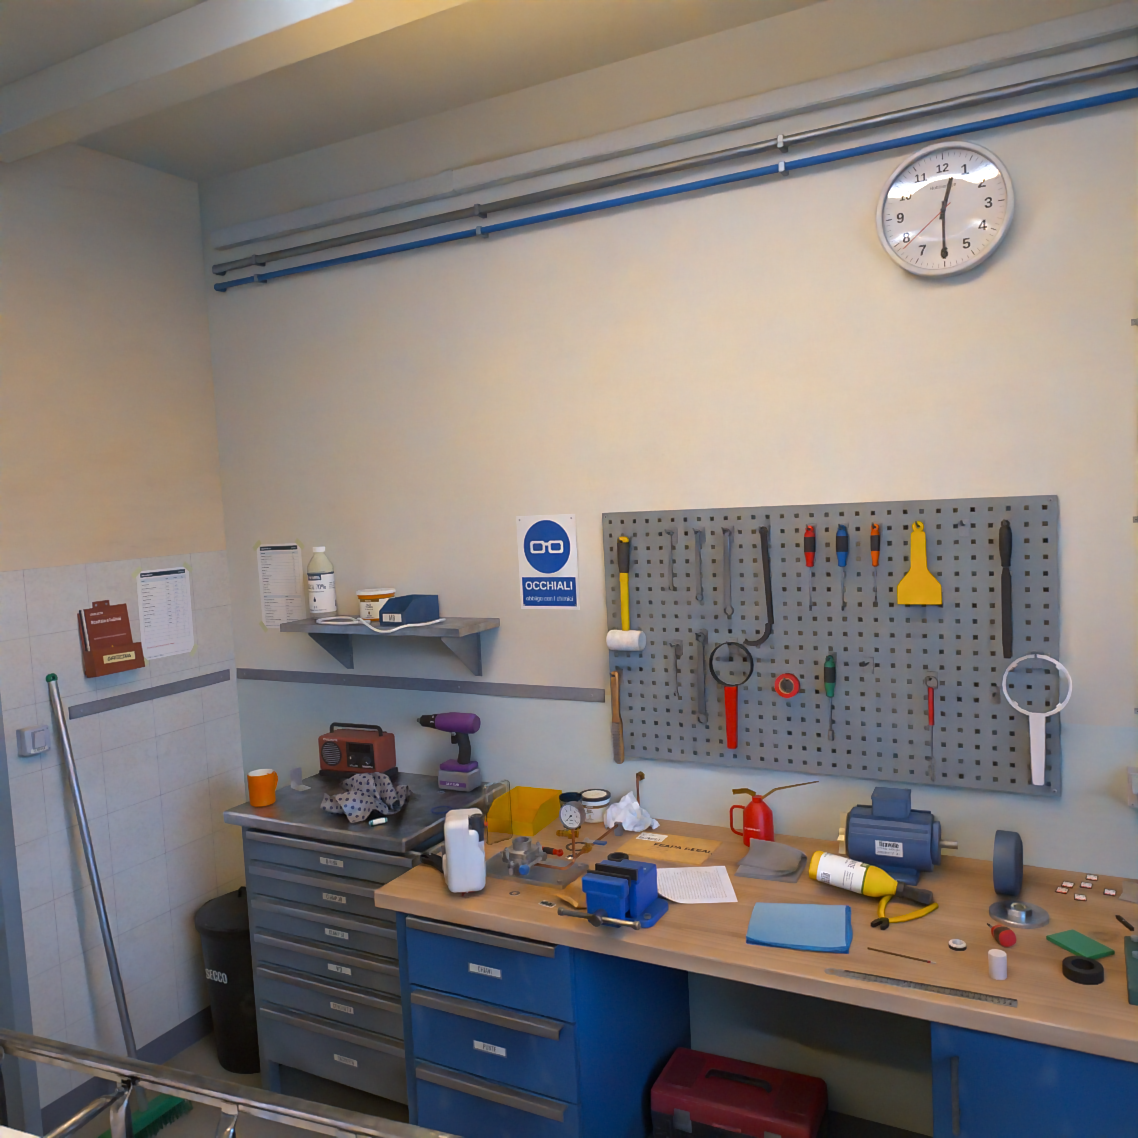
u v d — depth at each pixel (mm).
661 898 2205
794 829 2553
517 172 2725
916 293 2291
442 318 2941
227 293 3361
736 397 2523
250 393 3351
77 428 2968
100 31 2293
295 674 3360
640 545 2673
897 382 2329
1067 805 2234
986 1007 1687
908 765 2380
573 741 2854
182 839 3296
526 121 2744
